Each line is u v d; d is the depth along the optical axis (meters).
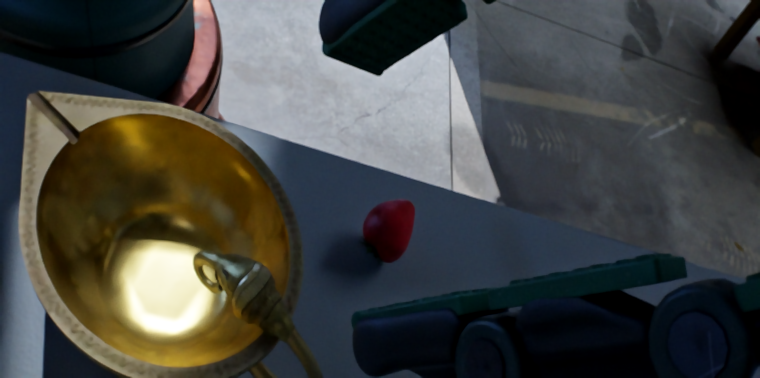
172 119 0.227
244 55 1.519
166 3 0.698
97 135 0.218
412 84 1.658
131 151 0.228
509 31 1.930
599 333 0.103
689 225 1.705
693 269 0.352
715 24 2.399
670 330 0.093
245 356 0.188
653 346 0.095
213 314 0.226
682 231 1.683
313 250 0.279
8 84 0.275
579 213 1.593
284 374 0.245
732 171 1.908
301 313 0.261
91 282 0.213
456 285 0.294
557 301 0.107
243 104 1.434
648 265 0.097
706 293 0.091
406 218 0.275
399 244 0.273
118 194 0.229
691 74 2.145
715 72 2.201
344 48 0.152
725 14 2.473
